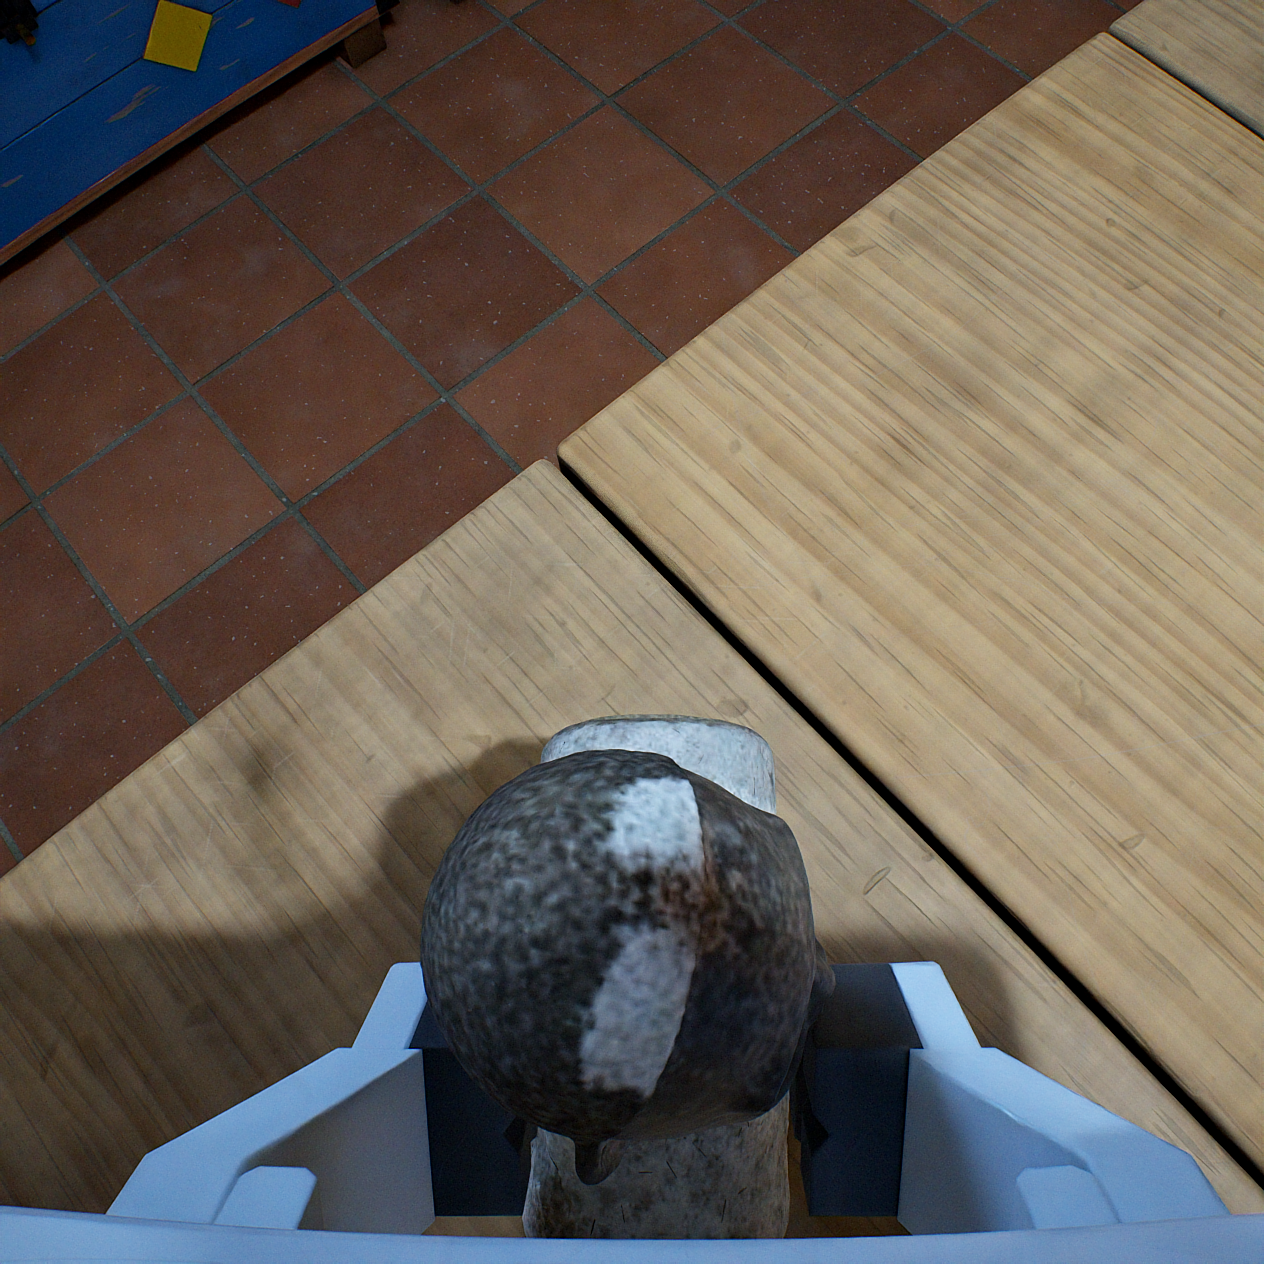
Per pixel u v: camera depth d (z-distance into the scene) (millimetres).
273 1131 78
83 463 1222
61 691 1116
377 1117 86
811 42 1407
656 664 225
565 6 1456
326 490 1189
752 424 246
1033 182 268
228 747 223
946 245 262
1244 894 201
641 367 1228
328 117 1400
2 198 1199
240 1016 203
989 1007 197
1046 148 272
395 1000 98
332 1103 82
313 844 215
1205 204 263
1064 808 210
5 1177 193
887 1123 91
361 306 1283
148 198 1367
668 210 1311
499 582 234
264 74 1329
